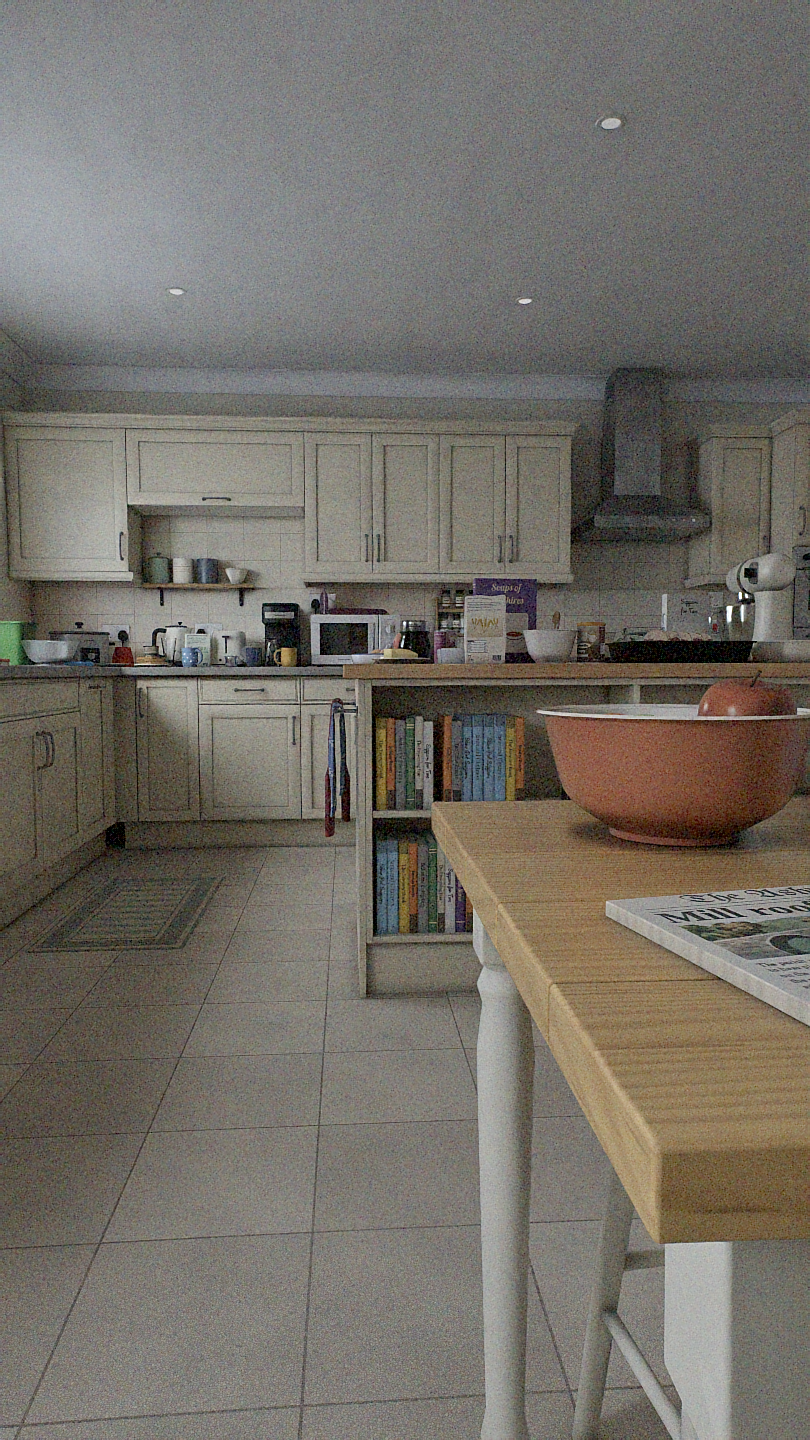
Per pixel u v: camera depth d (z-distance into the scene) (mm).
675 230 3285
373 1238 1405
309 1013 2315
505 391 4934
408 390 4899
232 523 4884
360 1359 1163
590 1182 1555
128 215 3168
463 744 2430
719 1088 304
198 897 3476
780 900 516
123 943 2896
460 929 2457
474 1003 2380
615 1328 976
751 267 3590
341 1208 1482
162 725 4369
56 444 4503
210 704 4391
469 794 2439
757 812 688
